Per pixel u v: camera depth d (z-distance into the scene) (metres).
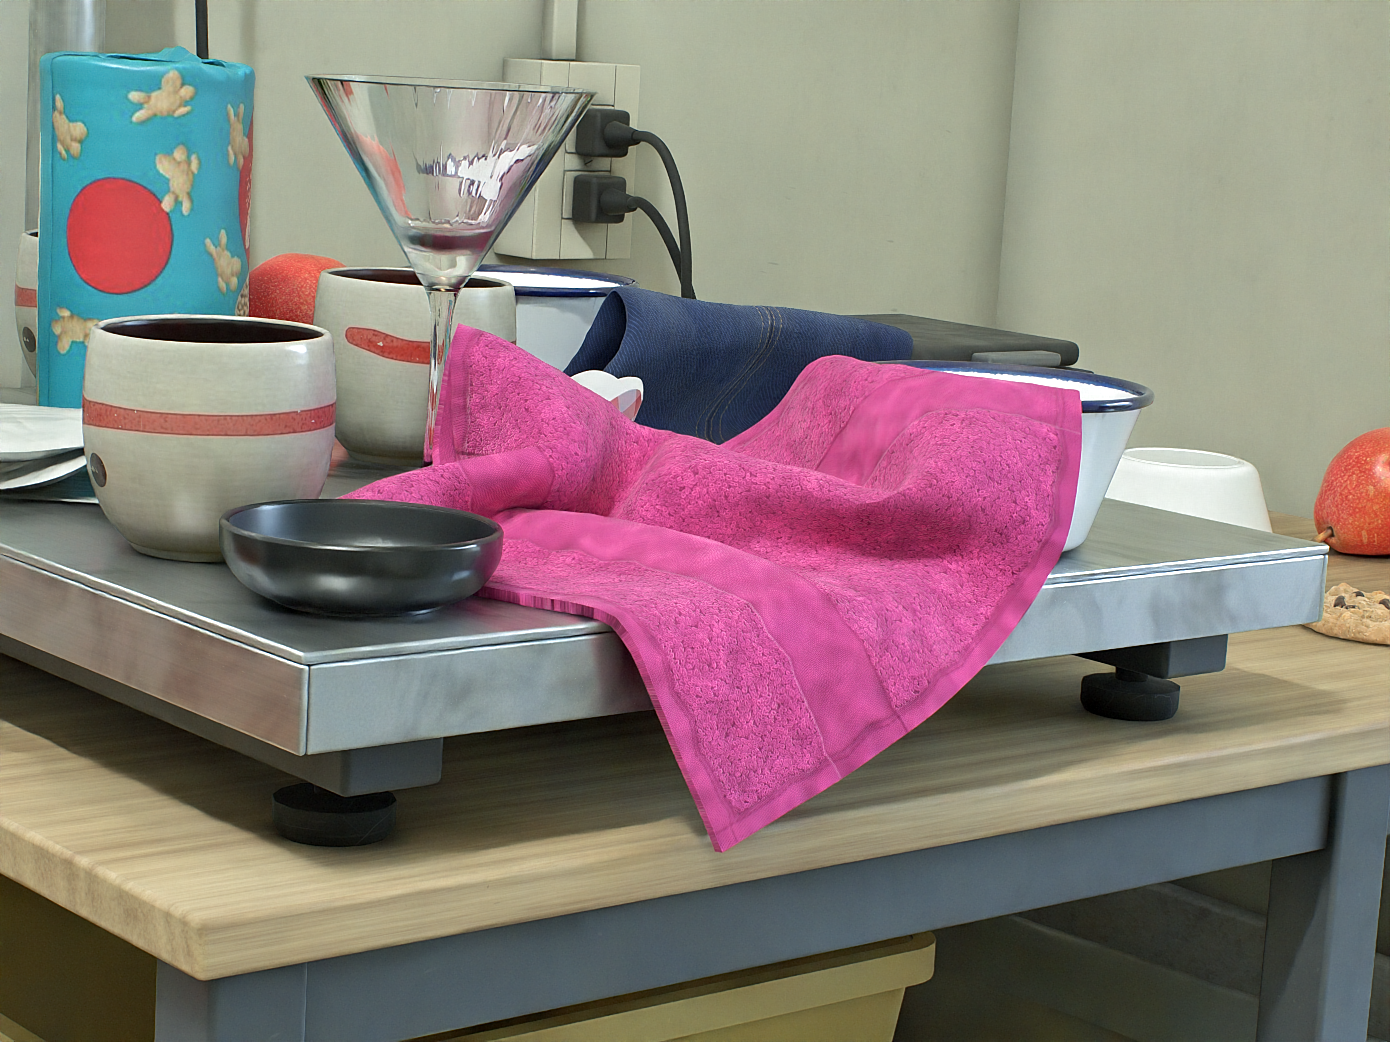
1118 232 2.003
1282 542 1.249
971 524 1.099
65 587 1.044
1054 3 2.035
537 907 0.996
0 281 1.603
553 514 1.088
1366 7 1.838
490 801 1.068
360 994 0.977
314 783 0.989
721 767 1.019
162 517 1.050
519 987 1.020
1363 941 1.319
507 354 1.116
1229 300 1.934
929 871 1.141
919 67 2.008
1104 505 1.320
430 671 0.962
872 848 1.094
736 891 1.078
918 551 1.108
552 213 1.780
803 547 1.105
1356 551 1.694
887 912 1.130
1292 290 1.895
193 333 1.114
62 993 1.396
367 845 1.004
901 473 1.113
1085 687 1.266
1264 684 1.343
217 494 1.046
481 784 1.091
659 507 1.099
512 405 1.107
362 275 1.353
